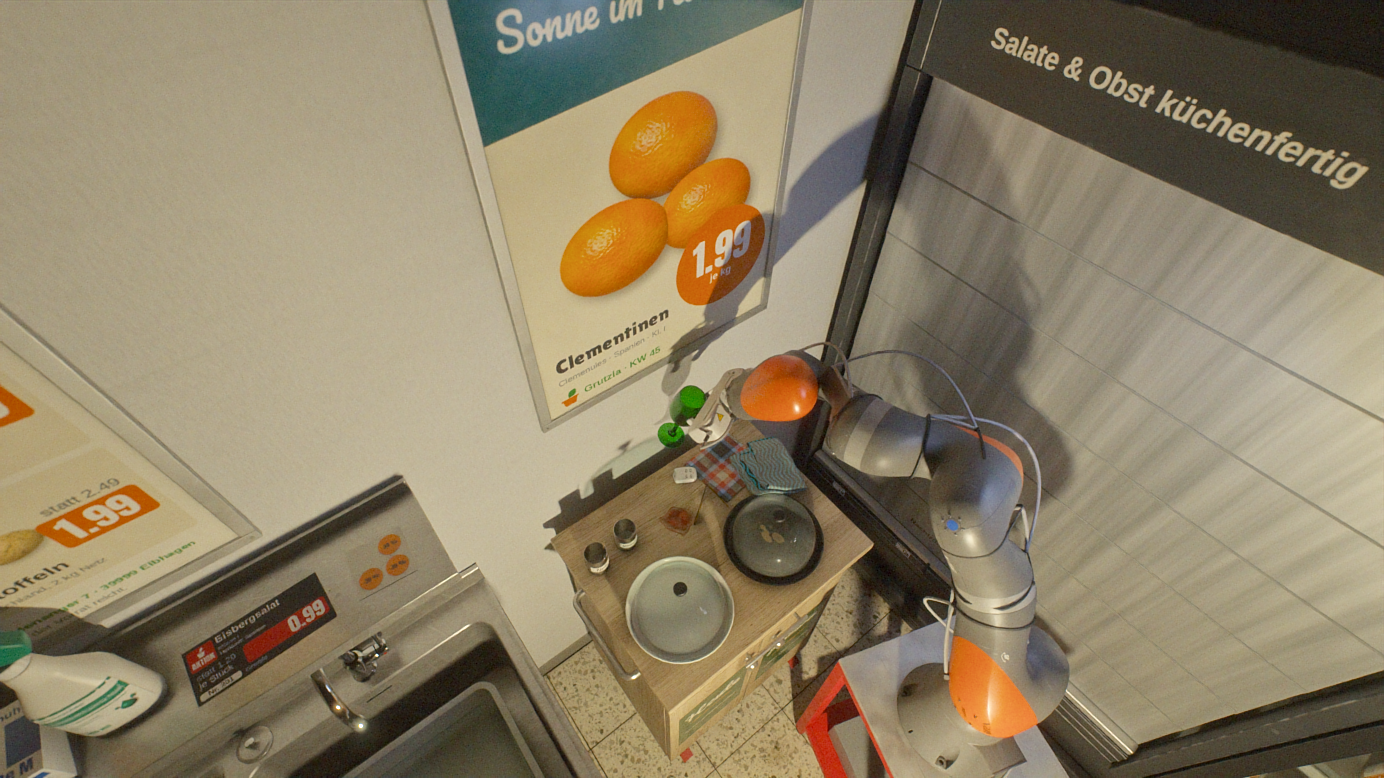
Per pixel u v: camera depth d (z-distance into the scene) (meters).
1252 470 1.144
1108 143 1.044
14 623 0.882
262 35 0.646
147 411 0.815
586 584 1.508
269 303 0.824
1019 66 1.098
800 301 1.715
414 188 0.847
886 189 1.461
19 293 0.661
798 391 1.192
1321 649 1.211
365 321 0.929
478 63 0.785
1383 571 1.068
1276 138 0.881
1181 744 1.558
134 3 0.579
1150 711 1.639
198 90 0.643
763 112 1.153
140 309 0.736
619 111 0.959
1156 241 1.087
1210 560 1.298
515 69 0.819
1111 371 1.266
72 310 0.697
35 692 0.823
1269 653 1.296
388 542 1.127
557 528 1.677
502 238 0.969
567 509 1.646
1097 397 1.321
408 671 1.452
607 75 0.908
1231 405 1.120
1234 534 1.230
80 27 0.569
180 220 0.704
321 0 0.658
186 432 0.866
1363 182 0.838
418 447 1.163
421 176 0.842
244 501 0.998
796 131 1.258
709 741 2.148
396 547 1.121
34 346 0.685
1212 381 1.126
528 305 1.097
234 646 1.014
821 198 1.464
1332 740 1.229
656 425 1.657
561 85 0.873
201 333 0.795
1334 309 0.946
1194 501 1.261
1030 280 1.314
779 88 1.139
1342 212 0.866
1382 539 1.043
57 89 0.585
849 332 1.847
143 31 0.593
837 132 1.343
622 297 1.237
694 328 1.462
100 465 0.813
